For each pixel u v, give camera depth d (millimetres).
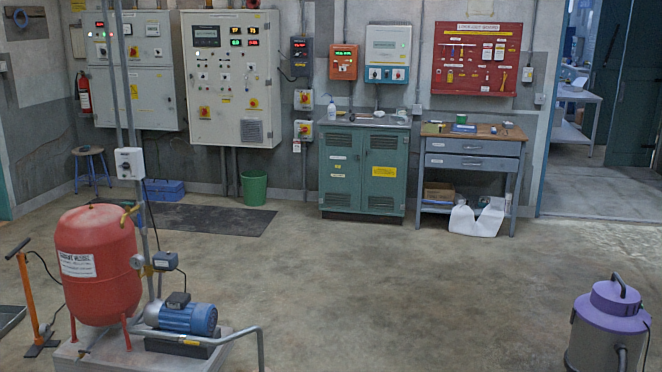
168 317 2521
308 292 3397
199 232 4302
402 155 4222
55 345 2797
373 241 4160
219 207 4841
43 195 4869
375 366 2687
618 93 5952
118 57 4691
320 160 4370
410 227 4435
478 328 3015
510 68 4273
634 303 2304
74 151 5018
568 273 3657
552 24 4114
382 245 4089
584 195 5242
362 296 3354
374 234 4291
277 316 3126
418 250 4007
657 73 5831
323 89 4655
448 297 3346
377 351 2807
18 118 4495
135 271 2577
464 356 2766
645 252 3981
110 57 2152
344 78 4476
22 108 4533
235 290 3413
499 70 4296
